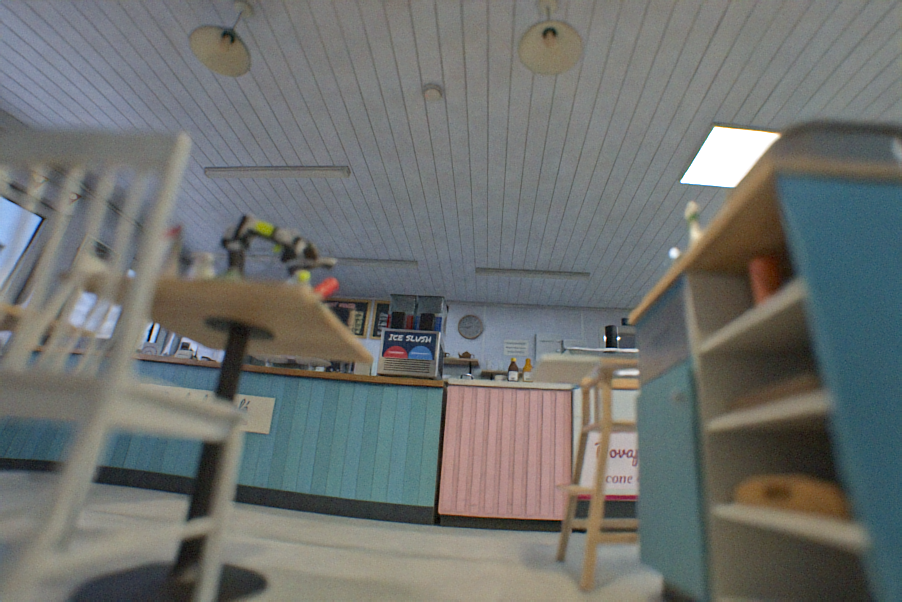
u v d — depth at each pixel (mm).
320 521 2270
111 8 1964
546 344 5186
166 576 987
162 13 1980
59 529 503
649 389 1306
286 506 2576
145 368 2949
